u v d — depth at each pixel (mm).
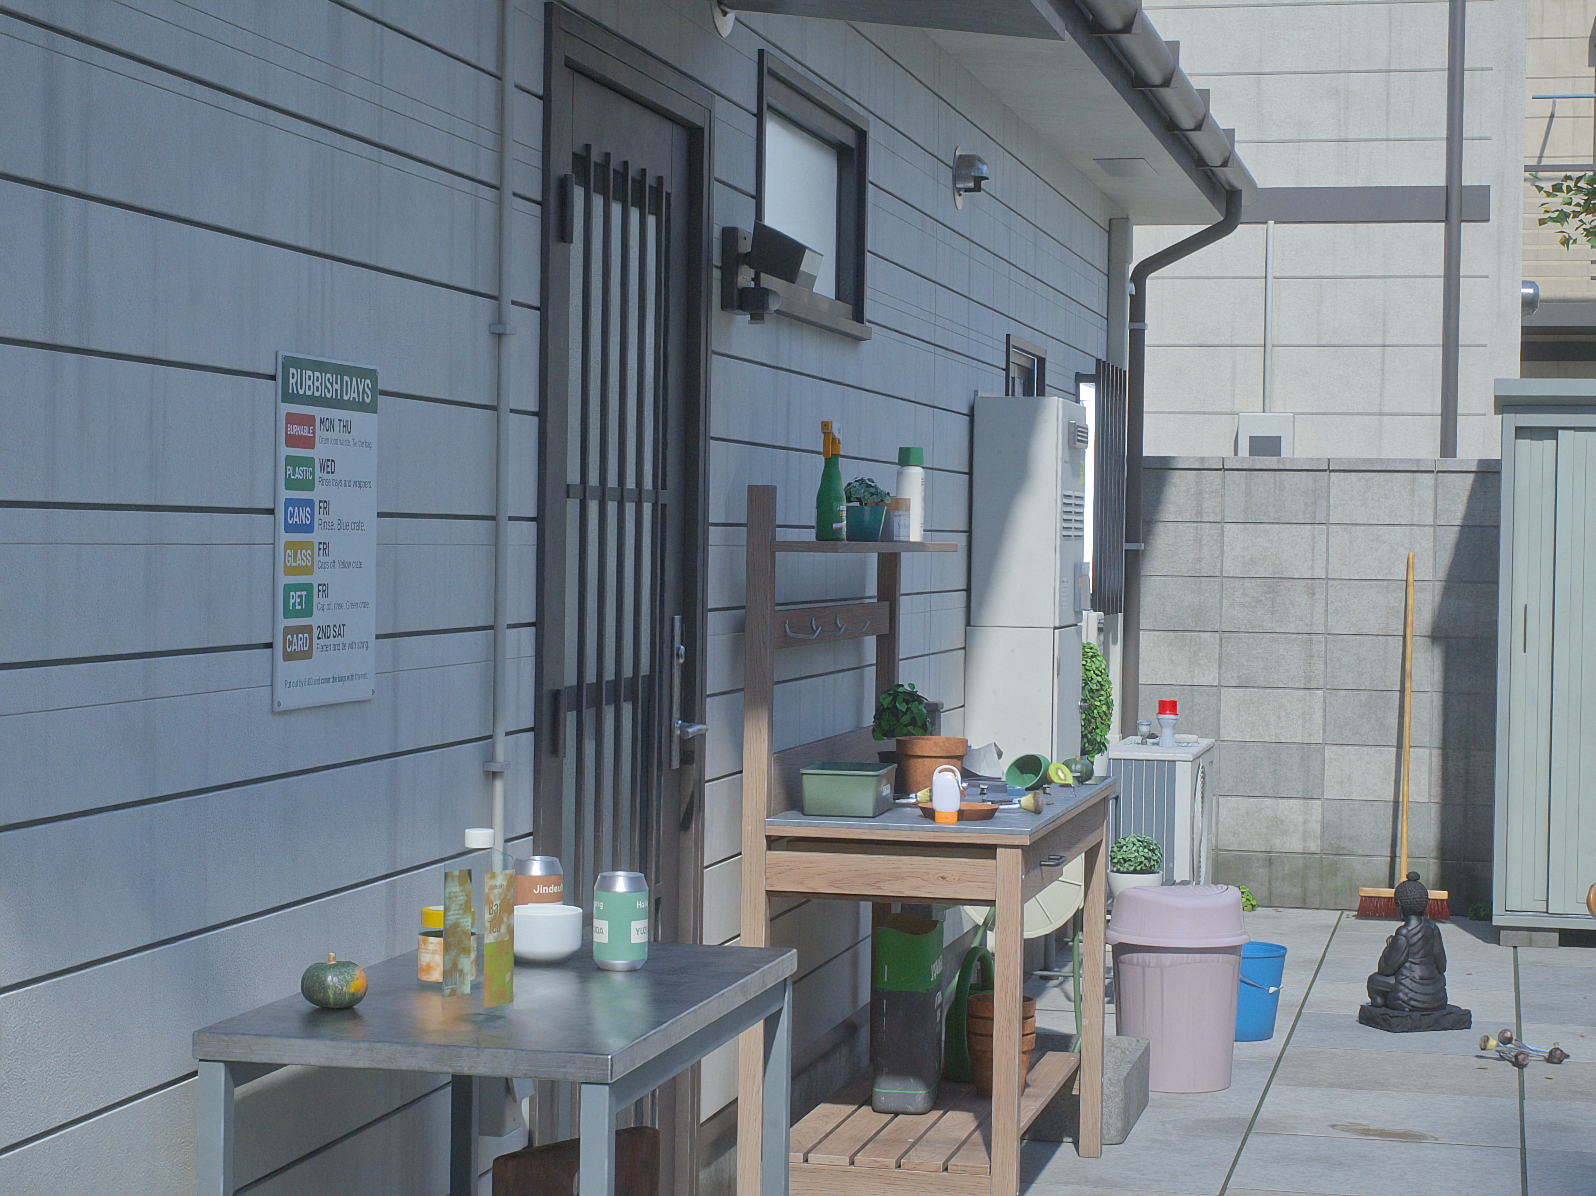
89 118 2939
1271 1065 7655
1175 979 7223
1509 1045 7788
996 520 7810
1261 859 10978
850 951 6511
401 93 3768
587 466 4576
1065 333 9524
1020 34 5175
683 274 5123
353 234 3619
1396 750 10861
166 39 3104
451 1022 3232
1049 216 9141
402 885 3826
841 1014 6434
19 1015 2836
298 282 3457
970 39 7231
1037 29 5094
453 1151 3929
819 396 6108
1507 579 9973
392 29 3757
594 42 4510
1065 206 9469
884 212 6711
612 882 3625
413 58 3806
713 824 5346
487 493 4117
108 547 2998
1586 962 9649
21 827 2851
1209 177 10570
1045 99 8196
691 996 3441
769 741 5427
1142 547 10919
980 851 5375
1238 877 10998
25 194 2815
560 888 3802
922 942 5775
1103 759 8904
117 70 2996
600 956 3629
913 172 7030
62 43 2881
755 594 5411
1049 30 5088
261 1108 3400
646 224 4864
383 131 3709
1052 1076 6226
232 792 3304
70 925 2934
